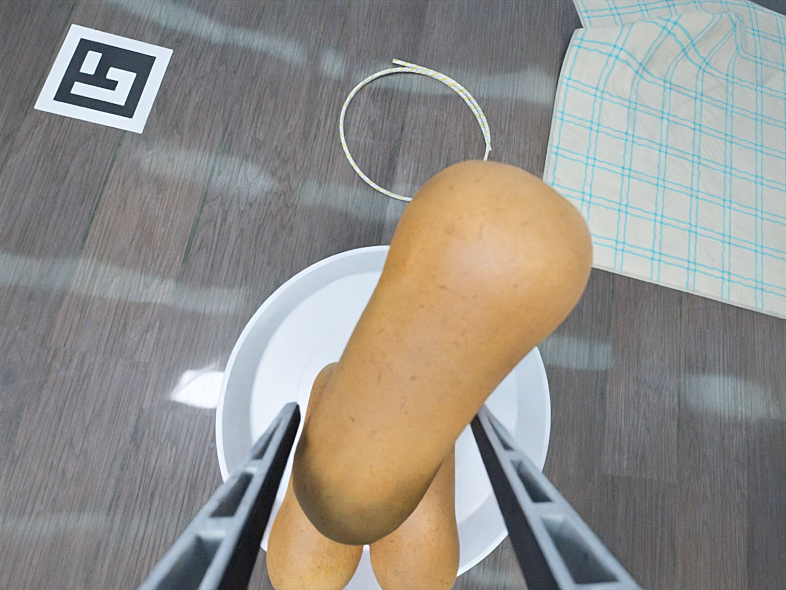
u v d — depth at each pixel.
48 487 0.187
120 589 0.185
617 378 0.249
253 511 0.064
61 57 0.227
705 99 0.305
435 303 0.069
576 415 0.240
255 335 0.199
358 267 0.222
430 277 0.068
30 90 0.221
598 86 0.287
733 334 0.270
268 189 0.234
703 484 0.245
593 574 0.058
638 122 0.289
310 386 0.213
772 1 1.539
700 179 0.289
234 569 0.055
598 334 0.252
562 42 0.293
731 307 0.274
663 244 0.273
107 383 0.200
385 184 0.247
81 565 0.184
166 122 0.231
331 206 0.238
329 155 0.244
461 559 0.192
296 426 0.097
